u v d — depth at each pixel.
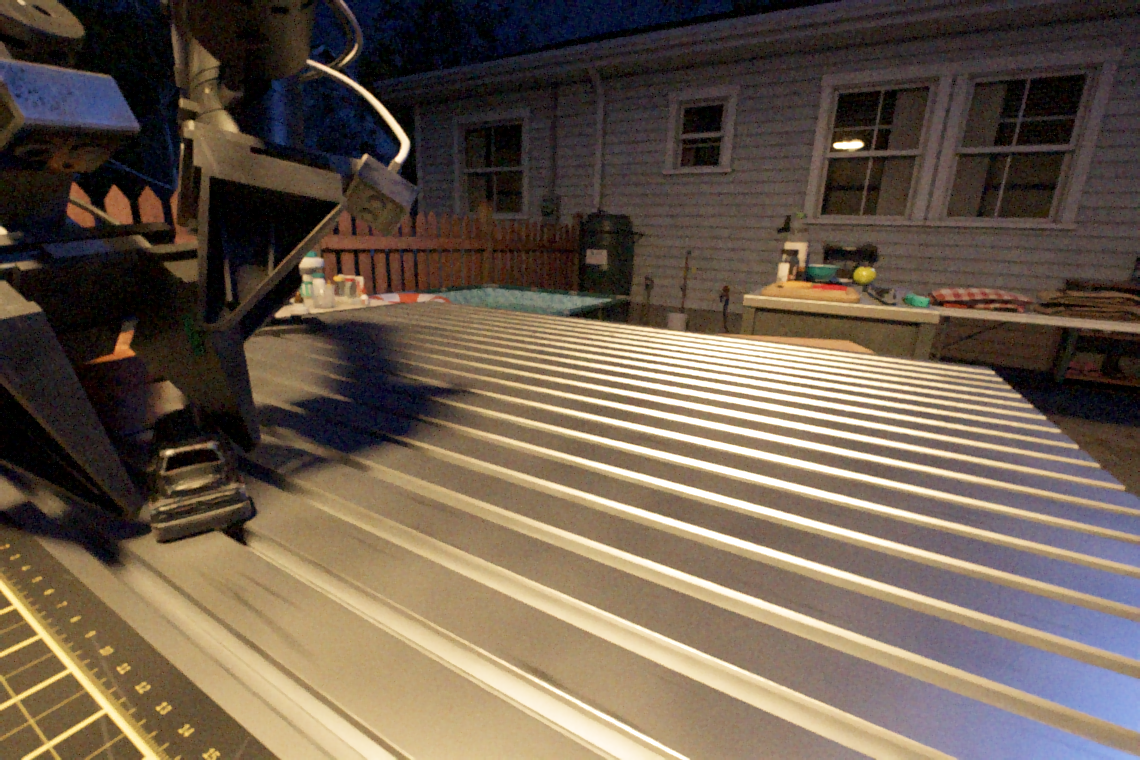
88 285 0.218
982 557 0.220
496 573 0.202
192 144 0.230
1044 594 0.203
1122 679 0.156
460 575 0.197
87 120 0.183
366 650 0.160
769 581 0.200
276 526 0.225
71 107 0.180
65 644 0.153
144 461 0.282
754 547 0.224
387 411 0.389
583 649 0.164
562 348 0.619
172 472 0.222
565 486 0.272
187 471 0.223
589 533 0.229
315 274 1.907
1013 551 0.225
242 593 0.183
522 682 0.153
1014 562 0.217
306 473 0.276
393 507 0.245
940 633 0.175
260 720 0.135
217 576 0.191
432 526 0.230
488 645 0.164
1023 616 0.184
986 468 0.313
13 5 0.190
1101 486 0.298
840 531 0.239
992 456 0.332
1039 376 3.805
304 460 0.292
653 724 0.138
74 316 0.226
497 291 4.429
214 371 0.254
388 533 0.234
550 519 0.240
